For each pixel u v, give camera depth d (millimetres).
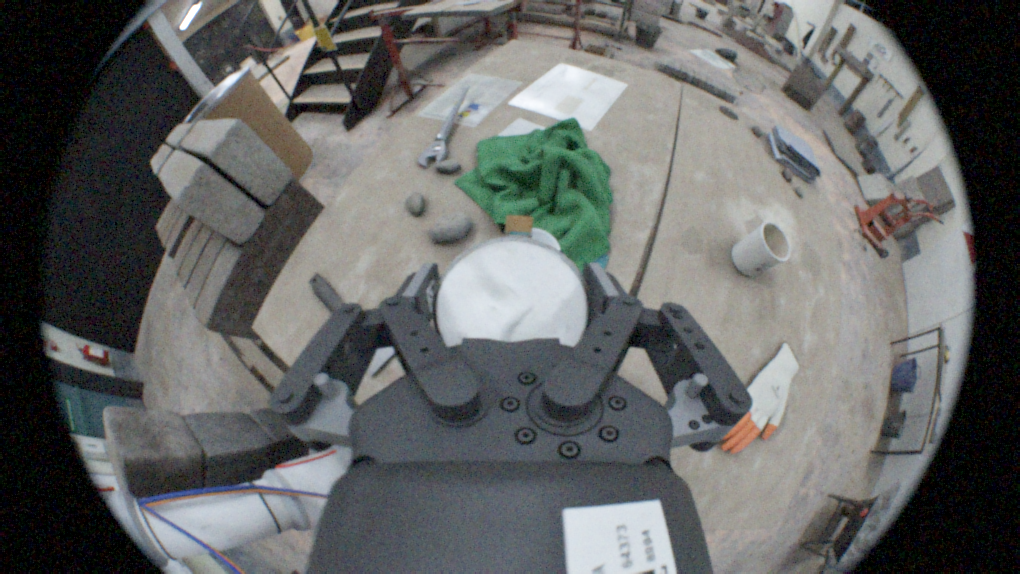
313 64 1622
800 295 391
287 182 482
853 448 631
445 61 1939
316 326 422
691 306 404
